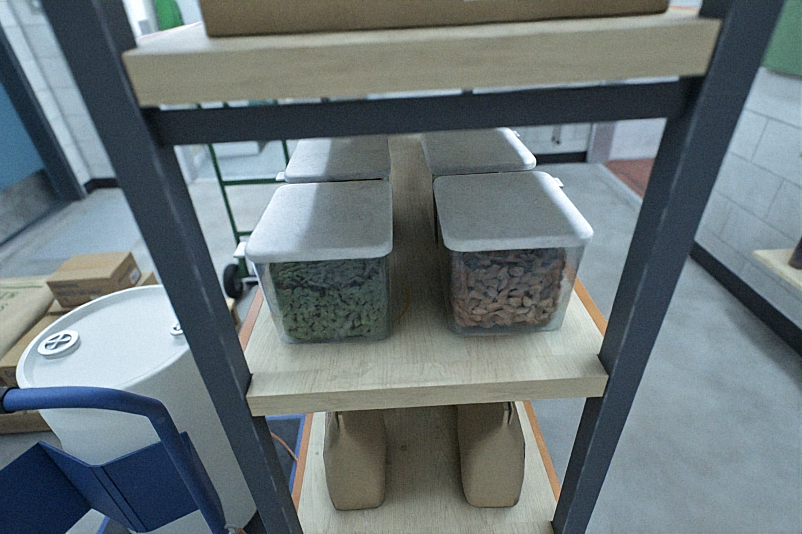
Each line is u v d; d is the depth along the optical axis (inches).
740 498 54.13
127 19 13.52
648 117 14.99
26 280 76.41
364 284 21.35
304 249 20.14
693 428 62.31
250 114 14.49
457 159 28.90
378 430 32.09
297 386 21.58
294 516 29.17
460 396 21.74
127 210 131.05
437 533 31.30
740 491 54.83
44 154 130.92
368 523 32.07
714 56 13.47
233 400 21.21
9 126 121.02
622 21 13.96
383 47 13.03
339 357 23.09
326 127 14.80
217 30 15.06
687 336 77.42
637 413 64.72
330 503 33.41
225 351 19.47
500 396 21.83
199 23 21.04
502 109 14.67
